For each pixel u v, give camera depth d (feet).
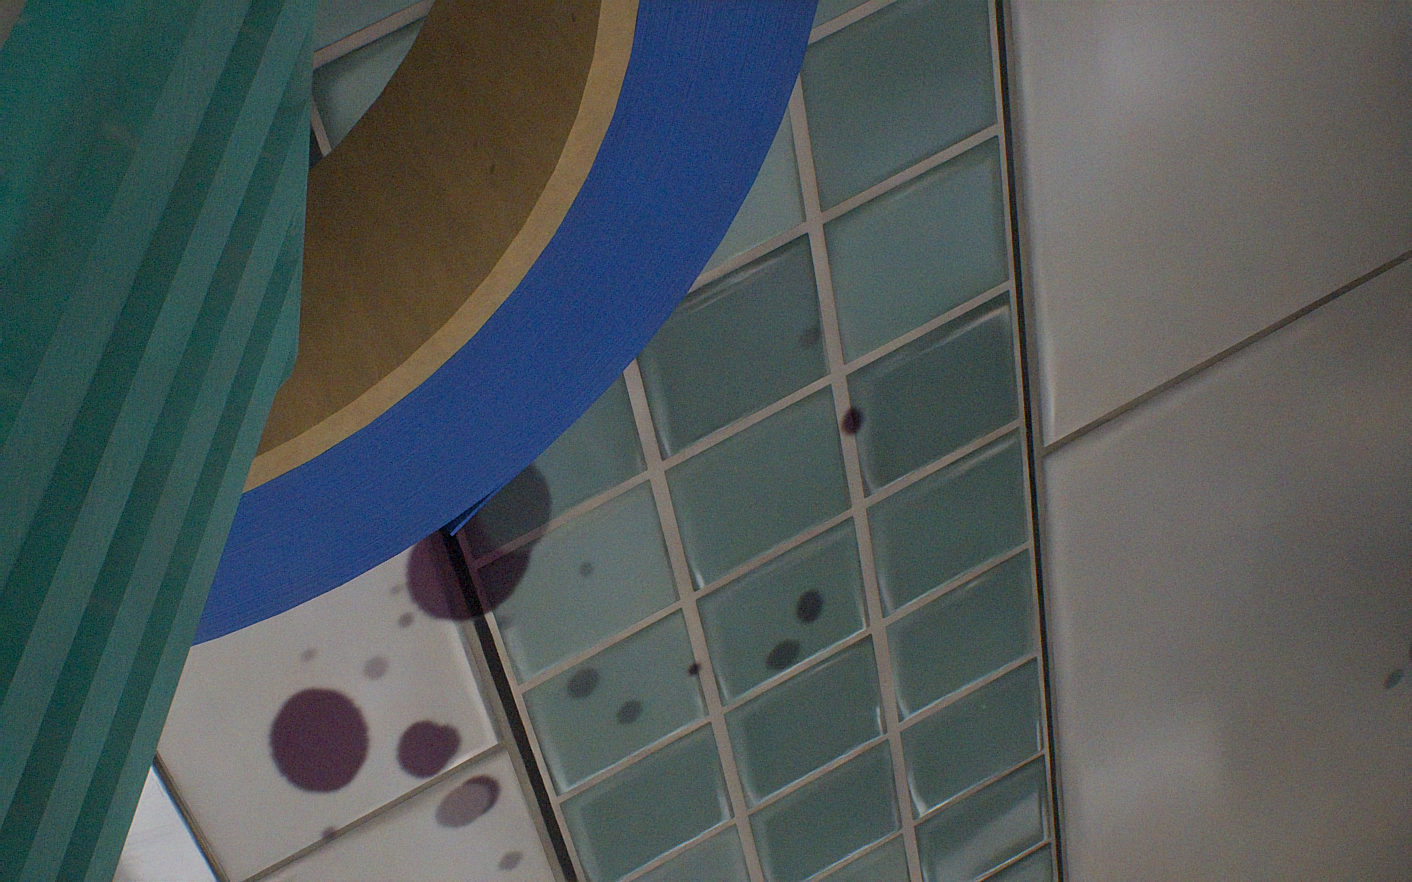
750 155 0.631
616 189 0.621
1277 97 0.977
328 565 0.673
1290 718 1.322
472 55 0.644
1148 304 1.027
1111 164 0.958
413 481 0.664
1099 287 1.004
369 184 0.668
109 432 0.166
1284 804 1.385
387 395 0.638
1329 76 0.984
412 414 0.646
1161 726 1.264
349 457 0.648
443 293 0.633
